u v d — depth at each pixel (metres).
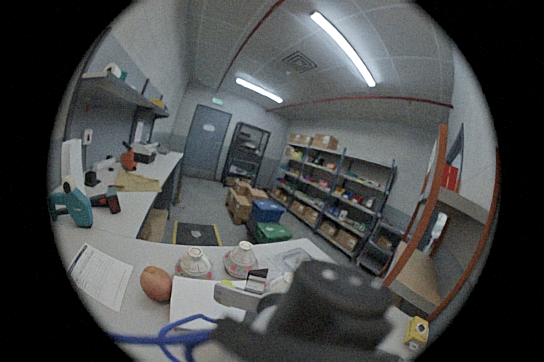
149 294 0.125
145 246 0.261
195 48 1.331
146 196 0.488
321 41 0.950
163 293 0.145
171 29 0.541
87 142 0.242
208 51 1.456
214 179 3.995
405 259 0.290
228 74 2.290
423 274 0.287
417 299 0.173
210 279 0.258
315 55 1.236
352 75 1.330
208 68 2.059
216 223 2.009
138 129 0.992
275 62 1.639
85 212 0.122
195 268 0.238
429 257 0.449
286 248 0.542
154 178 0.701
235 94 3.472
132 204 0.380
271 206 1.942
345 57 1.058
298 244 0.597
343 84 1.636
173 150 3.115
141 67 0.543
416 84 0.740
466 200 0.124
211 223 1.955
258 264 0.375
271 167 4.919
